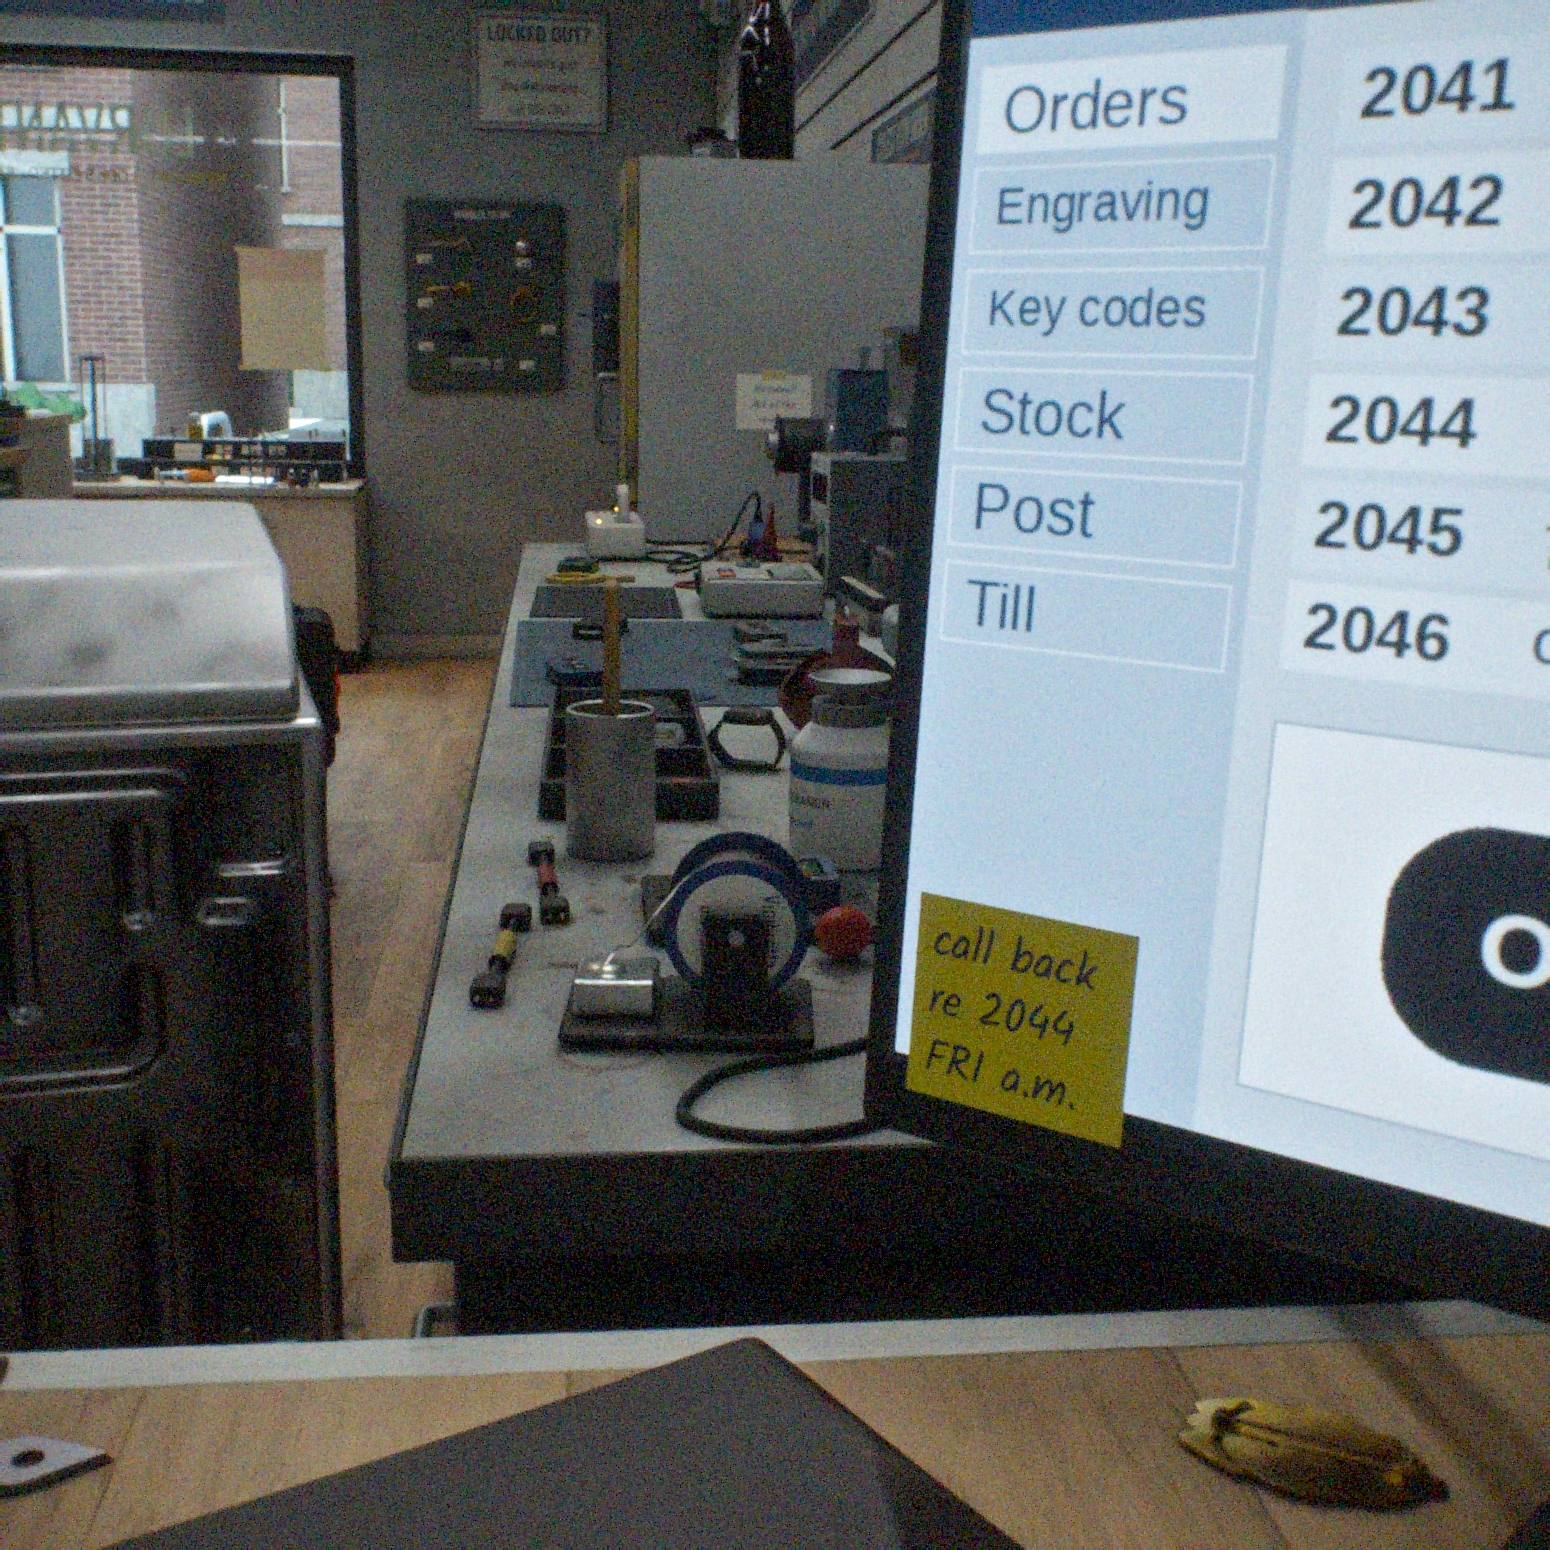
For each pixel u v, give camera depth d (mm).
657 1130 625
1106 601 435
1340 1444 511
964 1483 501
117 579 1207
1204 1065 432
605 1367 554
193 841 1217
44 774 1181
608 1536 428
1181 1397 544
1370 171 391
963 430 453
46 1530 473
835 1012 741
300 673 1379
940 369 455
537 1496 442
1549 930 385
